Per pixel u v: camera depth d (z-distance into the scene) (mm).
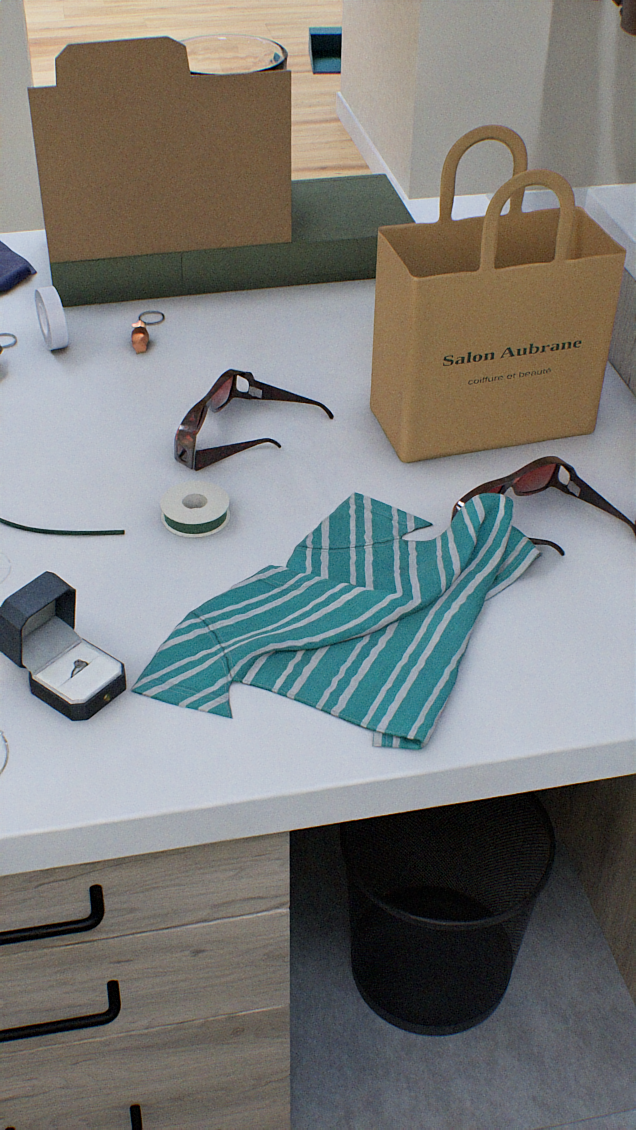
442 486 1288
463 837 1695
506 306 1228
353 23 3752
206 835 994
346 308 1570
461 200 1820
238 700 1056
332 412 1390
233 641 1104
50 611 1079
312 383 1436
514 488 1242
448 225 1283
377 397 1364
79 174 1464
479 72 3218
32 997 1123
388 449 1337
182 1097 1295
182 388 1425
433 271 1312
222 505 1230
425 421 1291
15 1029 1092
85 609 1140
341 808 1007
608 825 1675
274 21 4830
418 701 1045
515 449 1340
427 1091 1565
